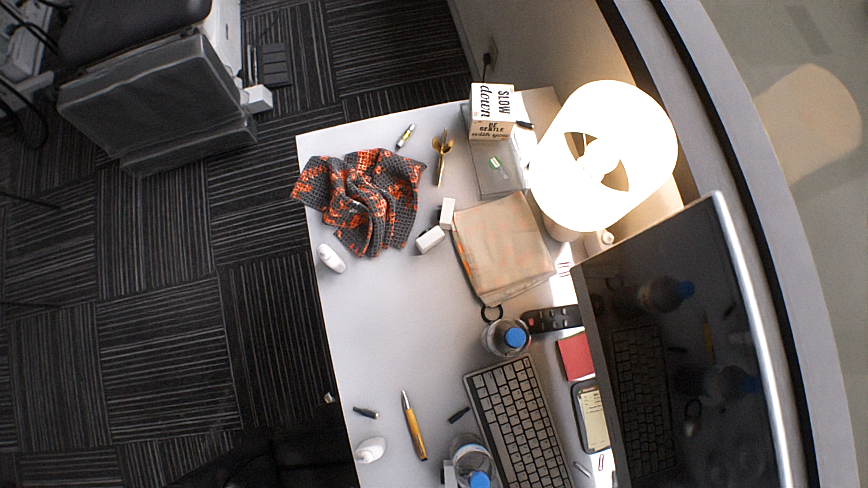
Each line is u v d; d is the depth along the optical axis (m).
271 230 1.567
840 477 0.413
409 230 0.782
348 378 0.735
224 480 0.684
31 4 1.508
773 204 0.495
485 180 0.810
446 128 0.833
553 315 0.734
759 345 0.291
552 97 0.849
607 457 0.701
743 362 0.309
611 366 0.581
